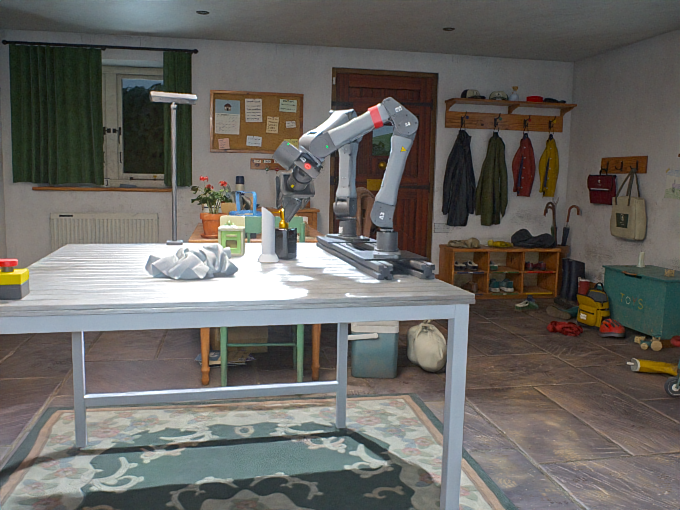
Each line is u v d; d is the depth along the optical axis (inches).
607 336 171.25
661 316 160.08
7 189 202.07
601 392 125.18
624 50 202.70
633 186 198.83
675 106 179.65
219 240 80.58
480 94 227.38
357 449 95.55
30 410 109.25
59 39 199.30
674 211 180.41
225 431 101.22
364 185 224.91
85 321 49.63
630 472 90.23
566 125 235.09
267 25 186.86
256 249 89.17
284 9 168.64
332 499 80.34
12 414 107.17
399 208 229.31
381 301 55.19
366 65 218.47
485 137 229.78
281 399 116.55
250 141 213.86
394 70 221.26
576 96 231.08
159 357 143.23
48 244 206.54
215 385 124.99
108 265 70.41
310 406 113.28
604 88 213.79
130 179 220.30
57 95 198.11
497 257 235.39
